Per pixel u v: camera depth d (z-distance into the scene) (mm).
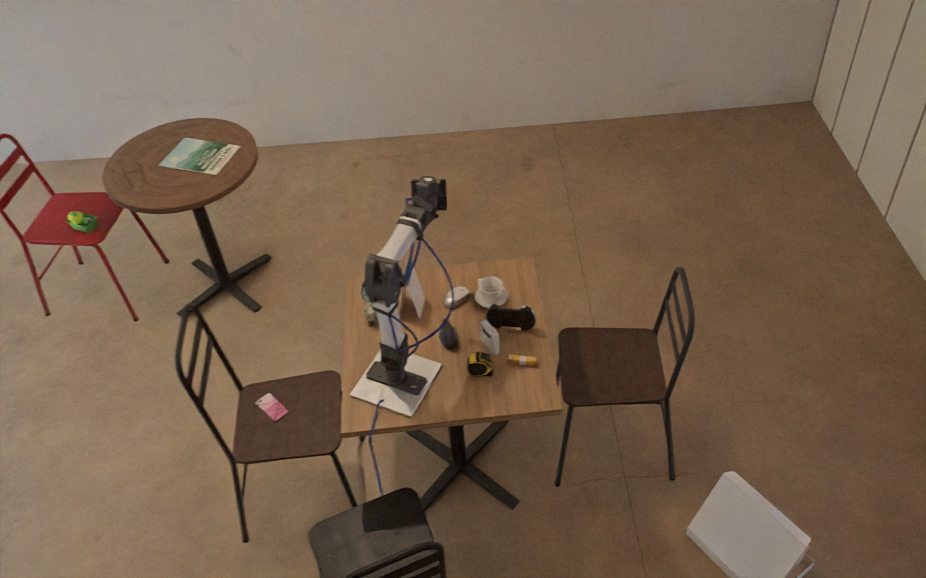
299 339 3906
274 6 4486
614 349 3140
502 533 3134
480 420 2597
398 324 2560
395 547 2620
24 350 3969
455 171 4766
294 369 3776
